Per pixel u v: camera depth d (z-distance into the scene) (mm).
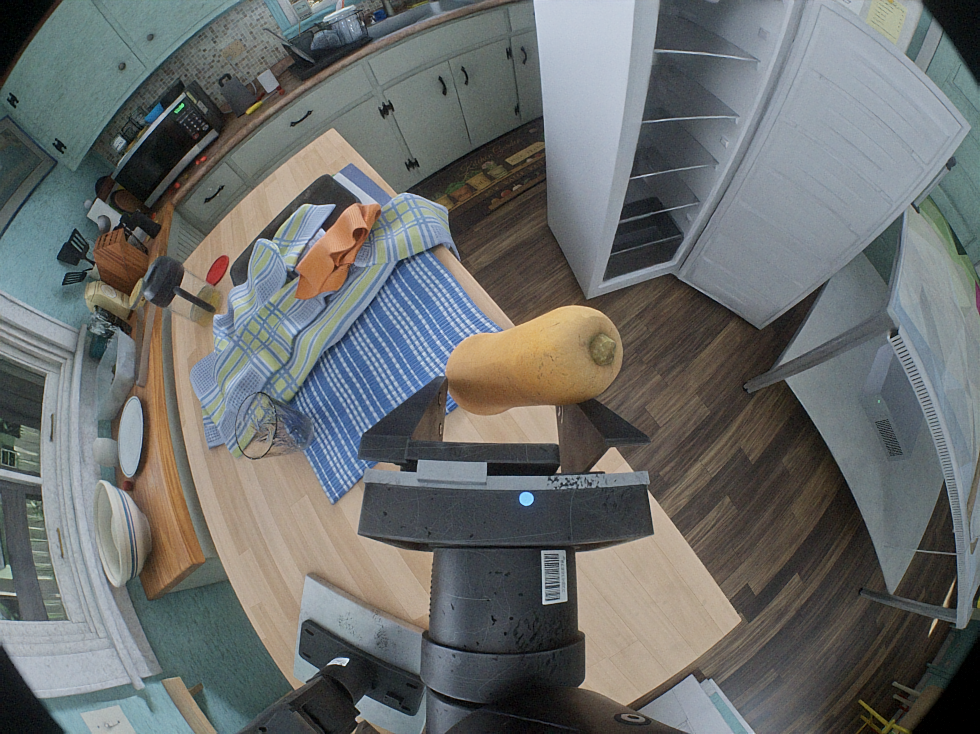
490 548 91
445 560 96
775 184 594
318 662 274
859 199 396
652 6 272
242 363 418
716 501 1006
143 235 750
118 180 636
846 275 907
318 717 152
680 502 1038
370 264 428
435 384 181
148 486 402
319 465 381
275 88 957
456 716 58
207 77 792
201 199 935
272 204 589
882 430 652
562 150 901
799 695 490
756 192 665
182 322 547
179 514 386
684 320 1243
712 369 1161
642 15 292
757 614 790
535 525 91
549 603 81
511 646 71
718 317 1216
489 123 1581
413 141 1427
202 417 451
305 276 435
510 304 1400
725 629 234
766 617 770
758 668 673
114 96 381
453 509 94
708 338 1200
